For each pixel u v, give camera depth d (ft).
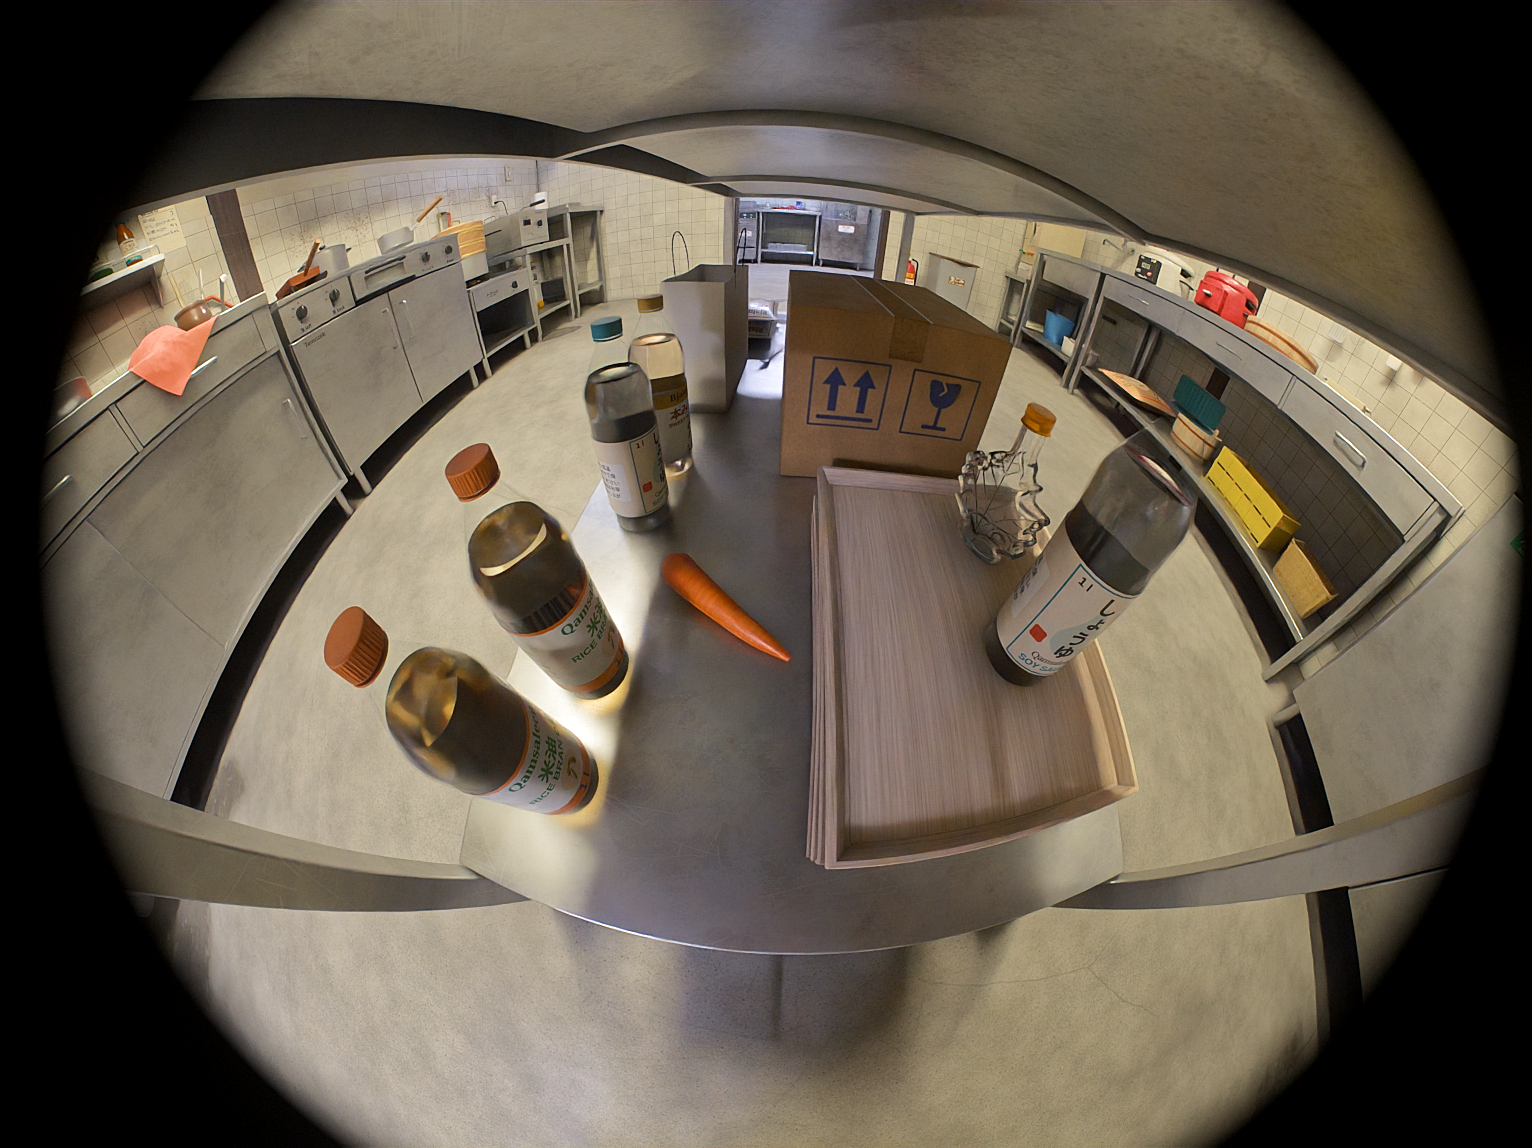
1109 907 0.519
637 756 0.983
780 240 13.984
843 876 0.770
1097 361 6.145
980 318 7.968
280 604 1.505
